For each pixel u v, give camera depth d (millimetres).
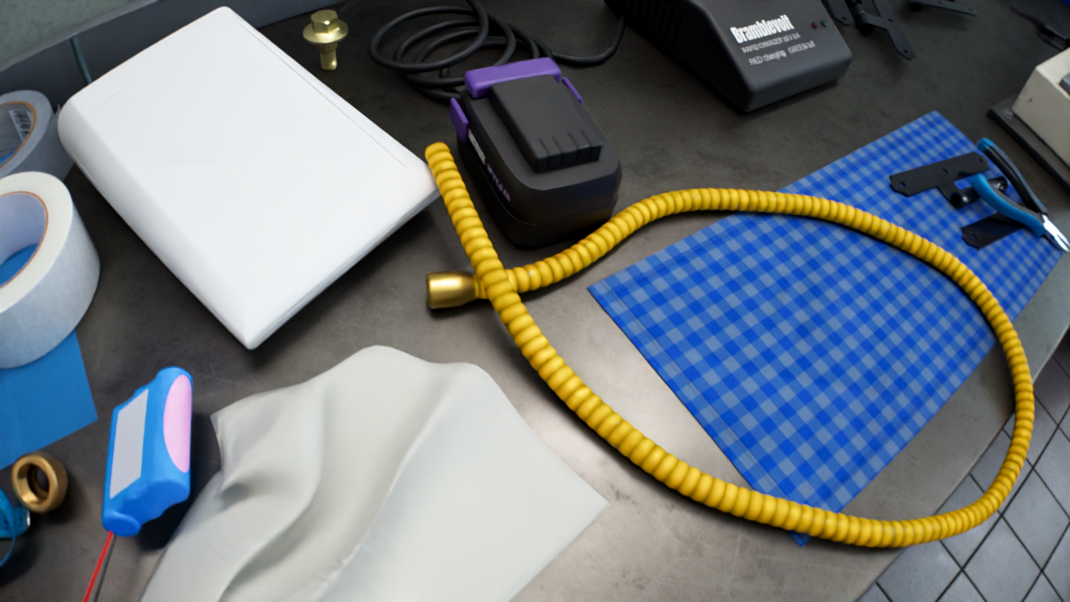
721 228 432
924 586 1171
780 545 312
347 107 394
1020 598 1149
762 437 346
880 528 304
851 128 522
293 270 336
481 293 368
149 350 337
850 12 658
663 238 423
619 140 473
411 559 291
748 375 368
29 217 348
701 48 505
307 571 264
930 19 696
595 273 400
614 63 530
